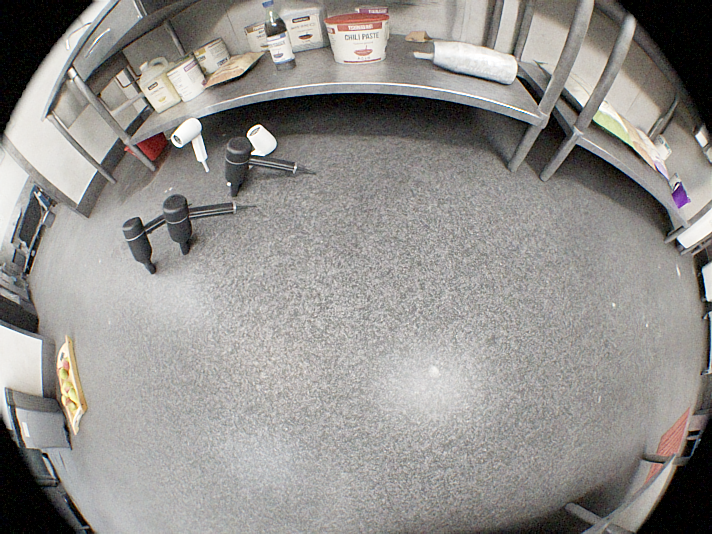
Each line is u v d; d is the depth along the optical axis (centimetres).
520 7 31.9
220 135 86.4
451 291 54.6
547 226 58.2
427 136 73.1
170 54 65.5
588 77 45.6
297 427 46.8
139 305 60.8
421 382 48.4
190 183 77.0
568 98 44.4
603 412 36.0
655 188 32.5
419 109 79.6
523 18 35.8
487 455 40.1
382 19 37.9
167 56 66.0
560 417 39.7
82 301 65.8
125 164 100.5
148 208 76.6
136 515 27.7
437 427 44.4
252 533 34.2
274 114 86.4
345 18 39.8
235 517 36.3
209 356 53.7
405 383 48.7
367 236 61.2
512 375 46.2
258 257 61.9
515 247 56.9
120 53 30.7
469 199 62.9
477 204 62.2
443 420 44.9
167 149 92.2
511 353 48.1
